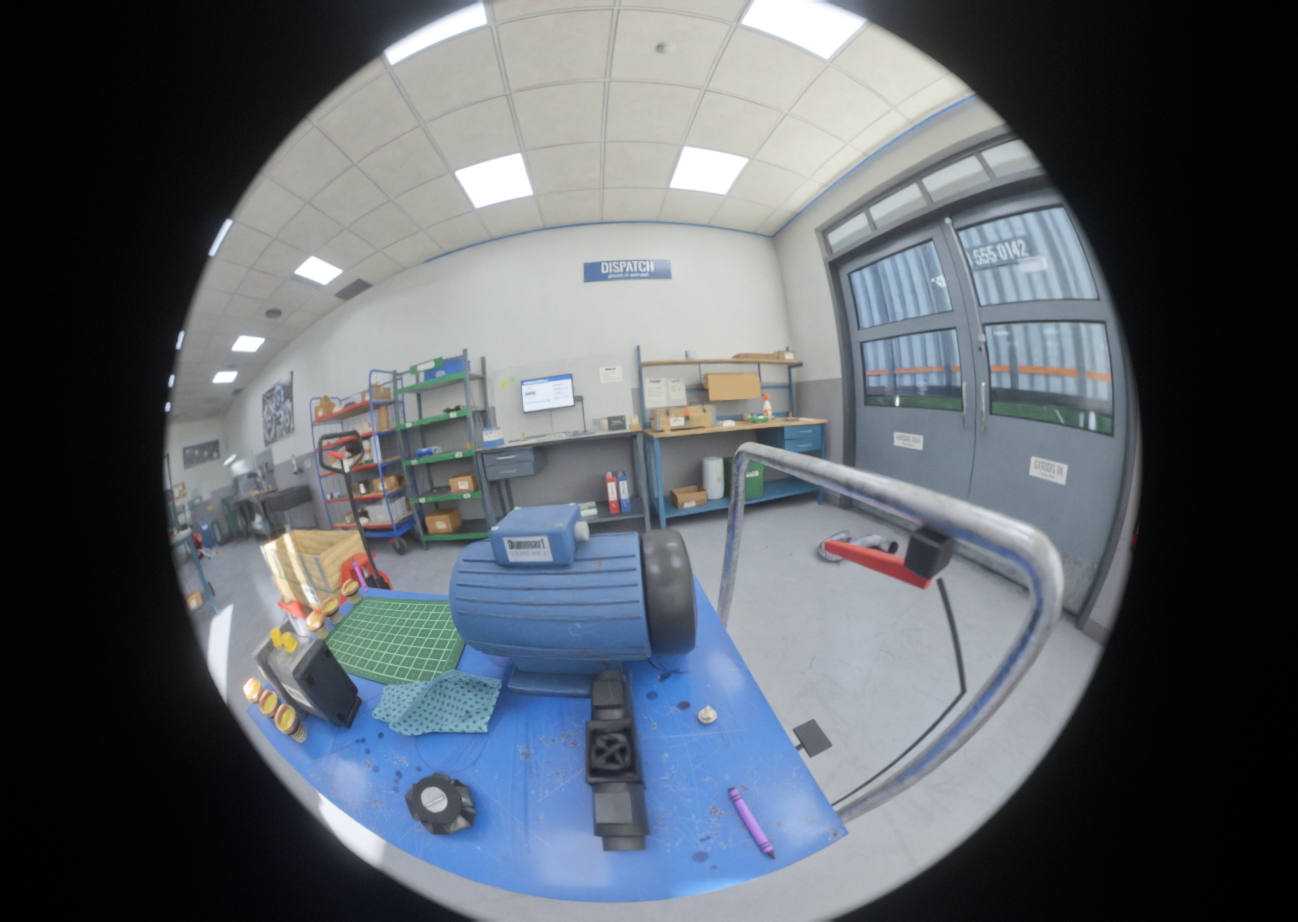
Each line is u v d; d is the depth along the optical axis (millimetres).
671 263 2496
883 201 1087
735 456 466
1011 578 641
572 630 242
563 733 203
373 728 113
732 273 2609
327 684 97
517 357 2436
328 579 733
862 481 204
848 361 2140
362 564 910
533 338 2430
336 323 1793
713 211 2163
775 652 1011
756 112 778
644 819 94
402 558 1945
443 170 904
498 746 168
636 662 316
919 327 1323
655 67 455
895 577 165
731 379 2577
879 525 1915
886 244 1304
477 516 2630
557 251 2284
